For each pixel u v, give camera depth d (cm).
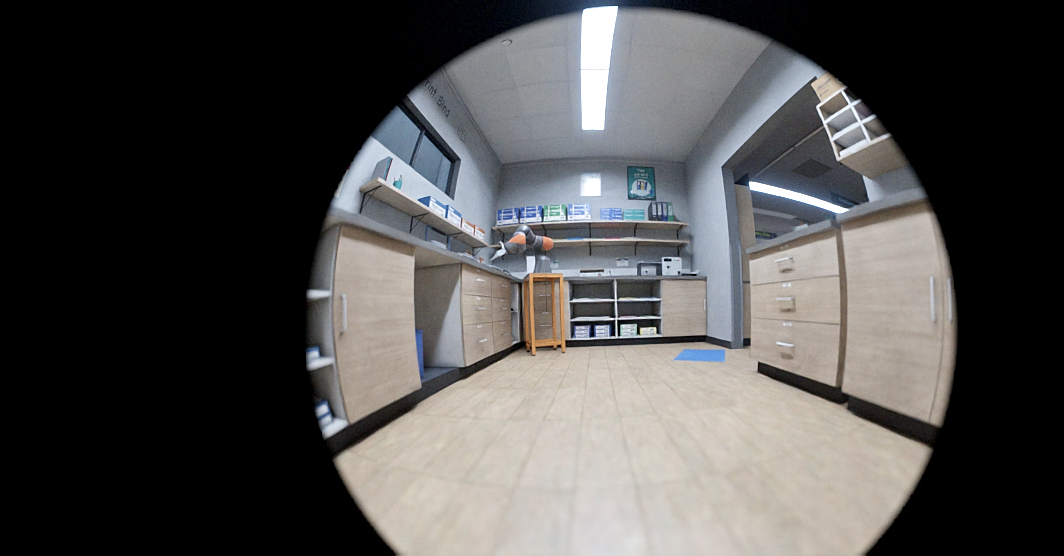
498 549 38.5
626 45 149.1
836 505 43.1
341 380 55.7
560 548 42.1
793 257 132.9
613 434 99.8
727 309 302.3
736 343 295.9
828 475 56.4
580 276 362.6
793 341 138.0
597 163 383.1
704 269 363.4
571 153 364.7
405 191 145.4
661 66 181.6
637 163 391.2
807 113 210.9
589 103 244.2
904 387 60.4
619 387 164.4
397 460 61.1
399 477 52.7
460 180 238.5
